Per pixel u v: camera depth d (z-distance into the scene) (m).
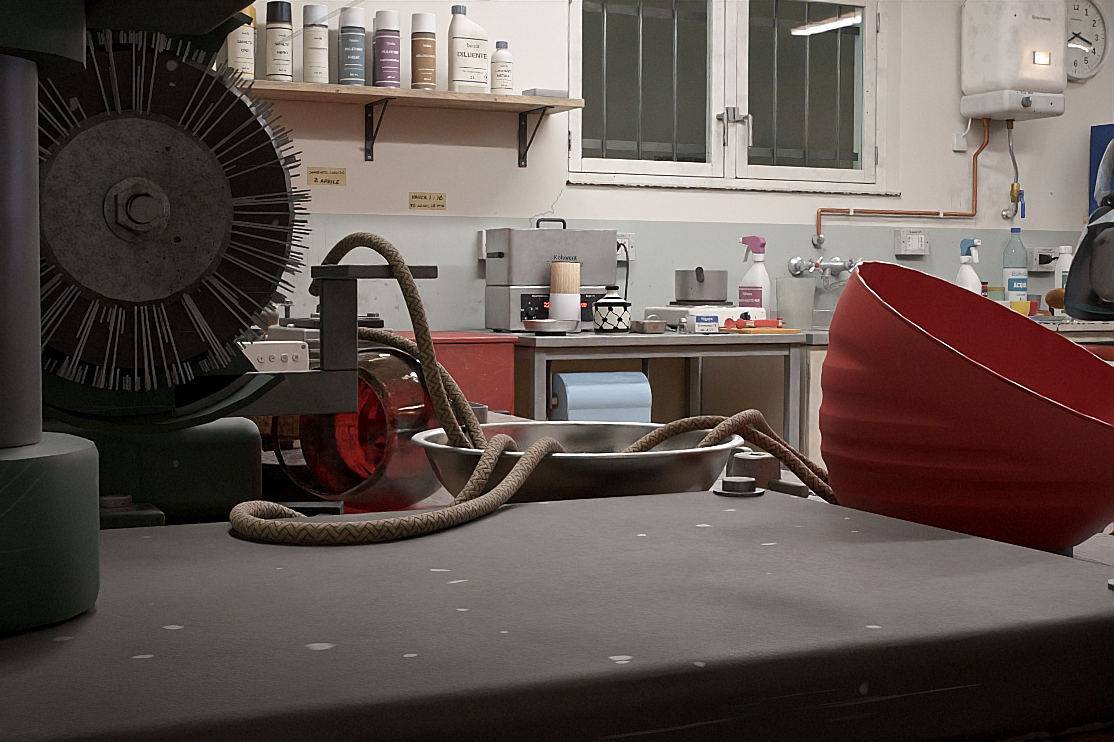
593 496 0.631
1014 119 5.047
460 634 0.363
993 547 0.485
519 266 4.039
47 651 0.344
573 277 4.015
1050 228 5.246
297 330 1.410
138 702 0.303
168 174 0.635
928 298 0.705
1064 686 0.380
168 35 0.660
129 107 0.632
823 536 0.505
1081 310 2.715
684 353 3.983
